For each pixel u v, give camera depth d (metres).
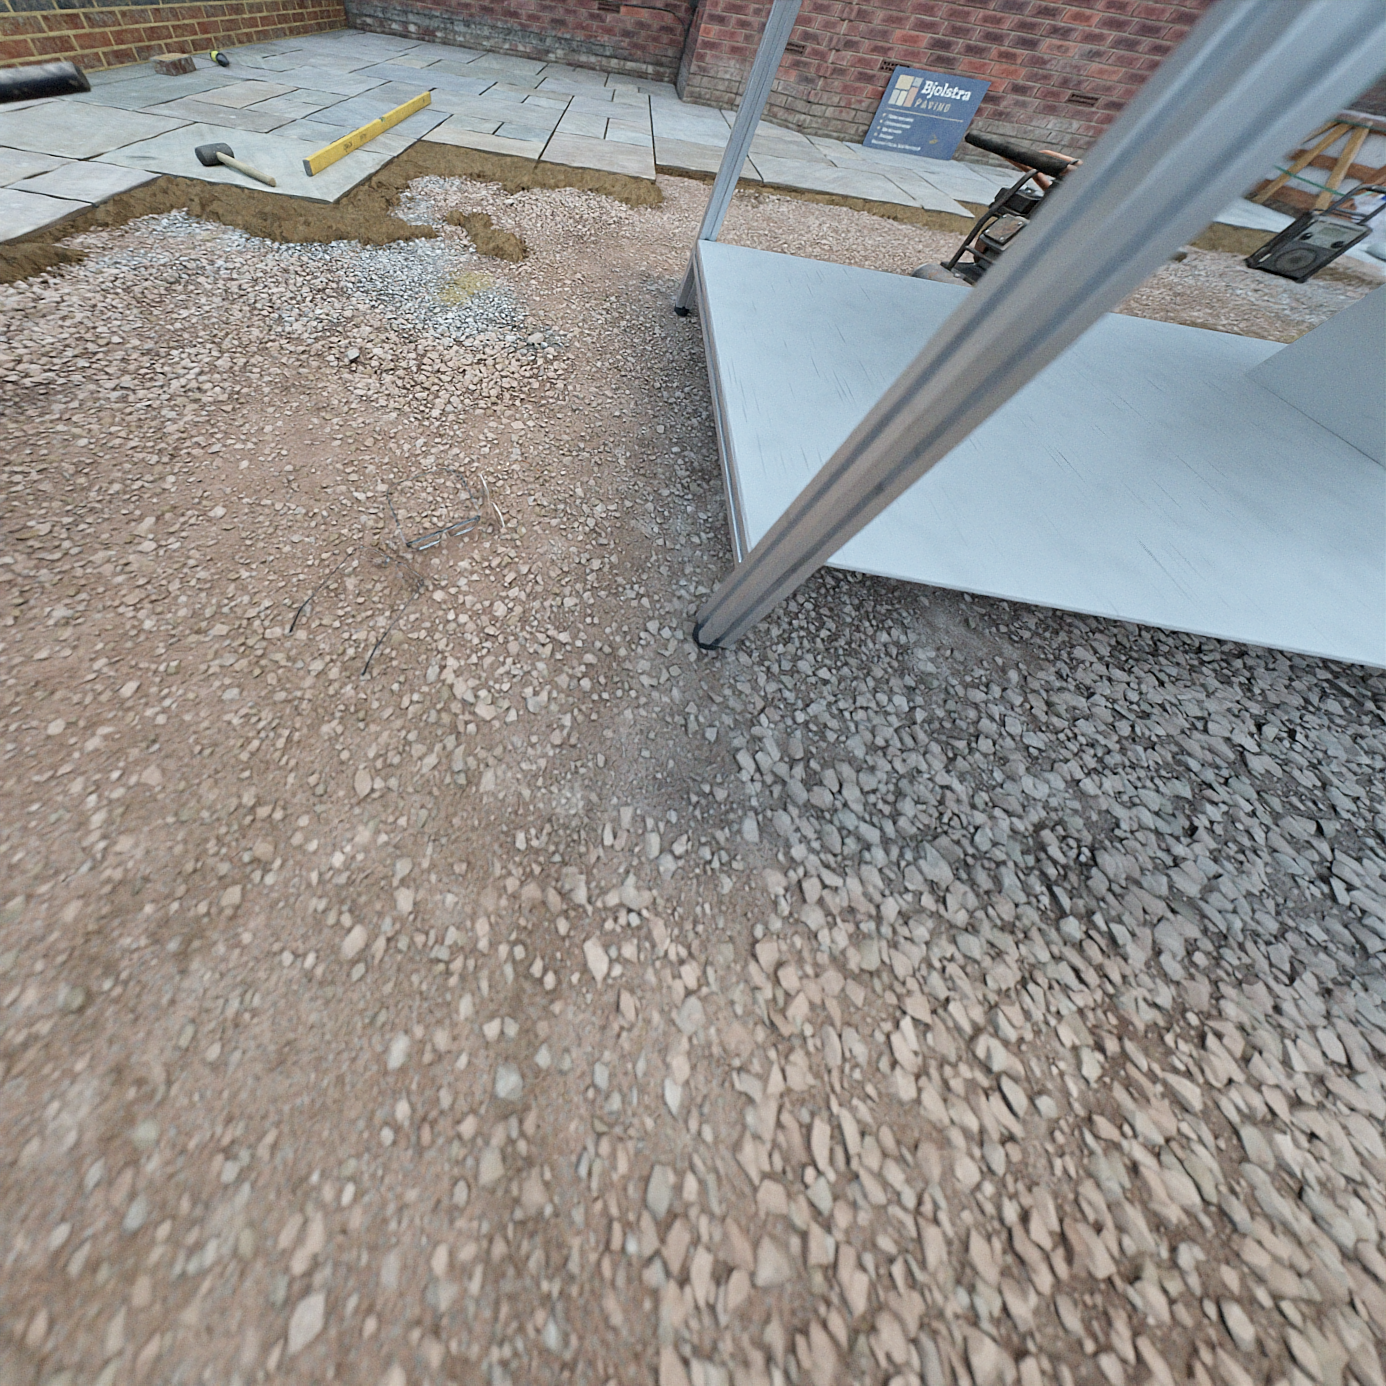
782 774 0.609
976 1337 0.362
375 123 2.105
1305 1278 0.398
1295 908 0.580
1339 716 0.768
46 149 1.590
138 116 1.937
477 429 0.985
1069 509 0.686
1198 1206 0.414
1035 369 0.295
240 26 3.157
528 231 1.730
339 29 4.239
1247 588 0.620
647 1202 0.384
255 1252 0.351
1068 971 0.510
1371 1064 0.490
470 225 1.637
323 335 1.147
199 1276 0.342
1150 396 0.950
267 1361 0.323
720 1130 0.415
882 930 0.517
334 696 0.612
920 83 3.135
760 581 0.537
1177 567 0.631
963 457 0.740
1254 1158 0.440
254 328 1.125
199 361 1.032
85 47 2.275
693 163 2.477
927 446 0.358
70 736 0.548
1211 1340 0.375
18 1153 0.367
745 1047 0.448
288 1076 0.406
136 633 0.632
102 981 0.429
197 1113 0.388
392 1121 0.398
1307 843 0.632
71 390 0.924
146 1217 0.355
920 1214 0.399
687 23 4.068
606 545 0.824
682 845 0.546
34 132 1.682
